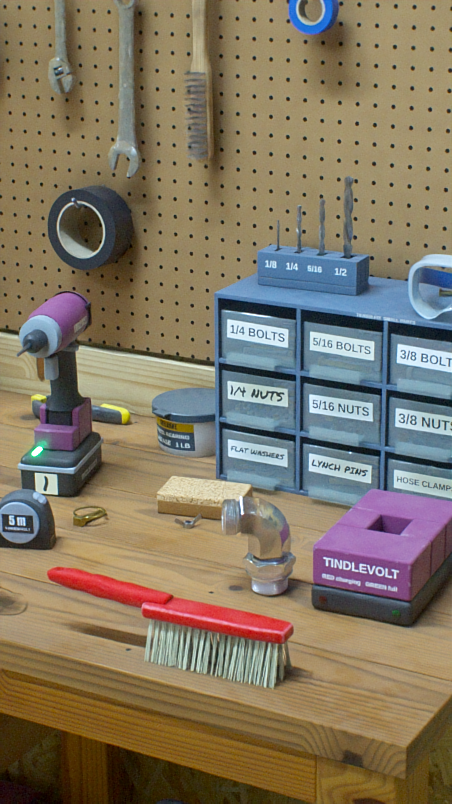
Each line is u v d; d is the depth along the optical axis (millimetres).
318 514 2129
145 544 2044
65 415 2217
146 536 2067
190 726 1779
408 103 2151
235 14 2236
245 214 2316
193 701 1703
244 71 2254
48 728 2588
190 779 2691
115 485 2229
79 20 2358
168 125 2336
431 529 1884
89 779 2648
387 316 2055
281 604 1883
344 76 2184
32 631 1824
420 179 2173
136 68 2335
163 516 2127
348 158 2215
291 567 1902
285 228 2291
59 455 2191
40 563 1994
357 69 2172
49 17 2381
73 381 2214
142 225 2404
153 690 1725
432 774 2458
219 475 2246
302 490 2191
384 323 2058
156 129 2347
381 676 1721
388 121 2172
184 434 2315
